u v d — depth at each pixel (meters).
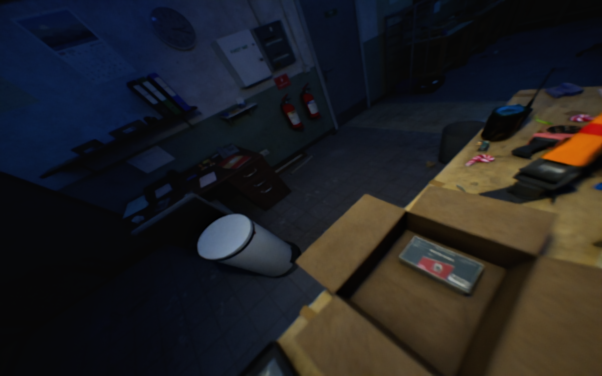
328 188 1.978
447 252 0.427
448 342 0.357
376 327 0.322
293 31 1.891
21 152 1.211
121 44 1.254
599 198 0.466
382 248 0.475
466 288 0.368
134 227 1.325
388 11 2.525
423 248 0.450
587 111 0.692
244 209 2.153
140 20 1.255
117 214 1.700
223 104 1.813
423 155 1.912
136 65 1.341
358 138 2.585
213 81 1.674
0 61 1.023
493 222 0.373
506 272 0.399
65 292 1.749
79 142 1.347
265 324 1.173
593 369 0.206
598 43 2.396
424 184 1.625
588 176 0.514
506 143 0.695
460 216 0.405
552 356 0.227
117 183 1.596
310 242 1.533
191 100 1.640
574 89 0.776
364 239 0.434
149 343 1.309
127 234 1.281
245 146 2.168
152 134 1.584
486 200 0.400
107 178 1.539
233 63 1.581
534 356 0.234
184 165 1.858
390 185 1.739
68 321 1.690
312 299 1.200
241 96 1.881
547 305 0.264
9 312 1.577
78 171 1.415
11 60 1.042
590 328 0.229
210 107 1.757
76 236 1.671
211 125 1.836
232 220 1.101
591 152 0.387
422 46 2.927
